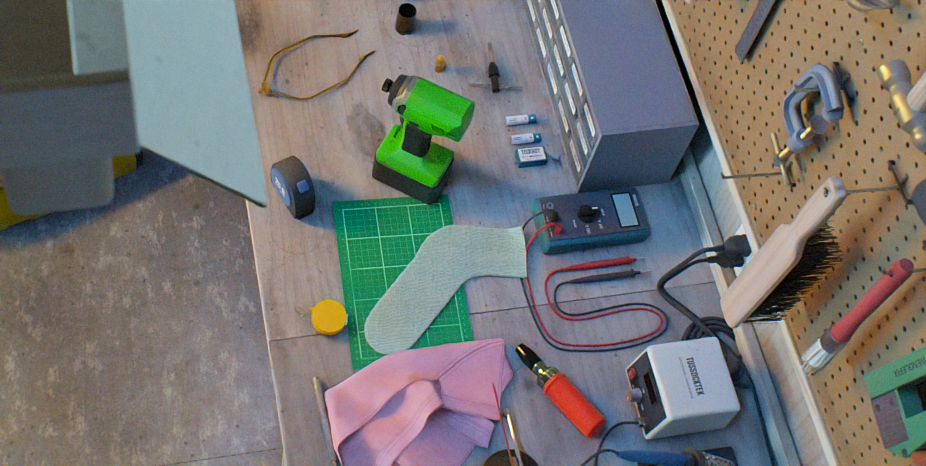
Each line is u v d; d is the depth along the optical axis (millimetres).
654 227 2183
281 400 1981
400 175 2139
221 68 423
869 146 1646
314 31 2335
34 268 3039
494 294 2098
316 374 2006
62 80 339
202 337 2984
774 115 1879
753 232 1973
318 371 2009
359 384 1979
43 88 338
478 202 2182
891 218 1614
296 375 2003
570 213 2143
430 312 2066
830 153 1739
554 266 2132
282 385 1993
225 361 2959
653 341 2077
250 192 405
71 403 2882
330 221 2143
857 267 1702
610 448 1981
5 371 2908
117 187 3164
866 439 1723
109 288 3028
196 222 3132
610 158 2127
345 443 1945
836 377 1782
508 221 2168
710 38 2057
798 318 1870
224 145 405
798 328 1873
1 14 349
